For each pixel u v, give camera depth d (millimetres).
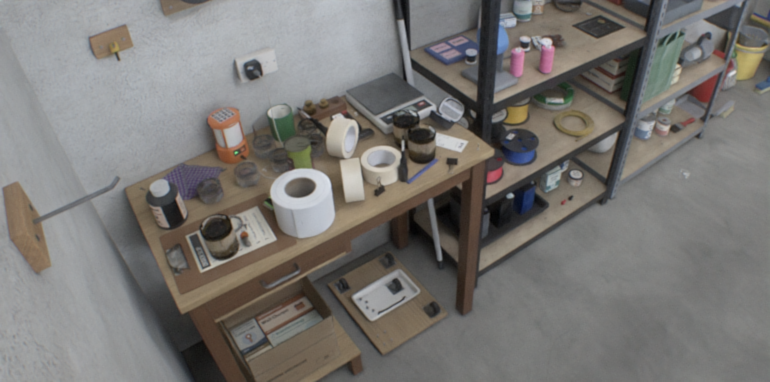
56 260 698
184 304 1279
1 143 670
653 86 2412
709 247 2483
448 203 2533
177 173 1606
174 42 1446
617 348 2117
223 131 1578
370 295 2308
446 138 1723
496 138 2259
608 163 2781
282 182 1427
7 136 728
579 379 2027
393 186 1570
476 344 2156
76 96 1354
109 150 1498
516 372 2060
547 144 2235
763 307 2220
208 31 1490
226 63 1581
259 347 1806
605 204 2708
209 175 1609
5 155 664
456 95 1805
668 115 3088
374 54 1900
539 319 2233
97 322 775
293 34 1664
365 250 2495
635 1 2185
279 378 1803
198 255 1388
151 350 1248
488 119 1749
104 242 1394
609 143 2814
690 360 2058
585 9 2231
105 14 1287
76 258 861
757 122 3212
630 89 2288
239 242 1419
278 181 1430
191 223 1472
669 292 2305
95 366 623
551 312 2256
